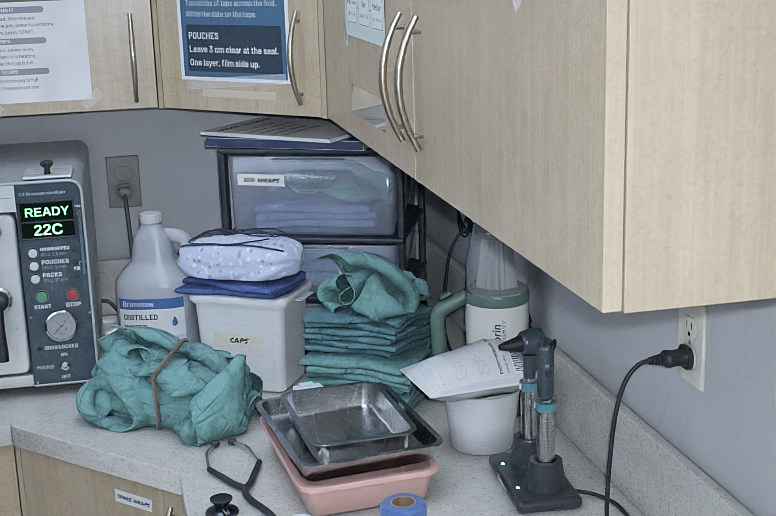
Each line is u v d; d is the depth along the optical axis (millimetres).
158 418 2086
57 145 2574
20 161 2396
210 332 2262
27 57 2295
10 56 2288
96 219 2725
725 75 990
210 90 2294
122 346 2145
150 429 2107
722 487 1547
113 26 2318
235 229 2405
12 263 2210
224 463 1961
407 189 2491
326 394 1997
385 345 2106
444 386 1893
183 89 2329
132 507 2045
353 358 2147
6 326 2235
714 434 1555
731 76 991
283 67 2192
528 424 1855
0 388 2260
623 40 965
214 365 2087
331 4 2045
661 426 1708
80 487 2107
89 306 2257
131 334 2206
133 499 2038
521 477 1831
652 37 968
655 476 1693
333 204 2350
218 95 2287
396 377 2114
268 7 2180
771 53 995
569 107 1049
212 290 2227
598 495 1798
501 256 2048
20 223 2194
